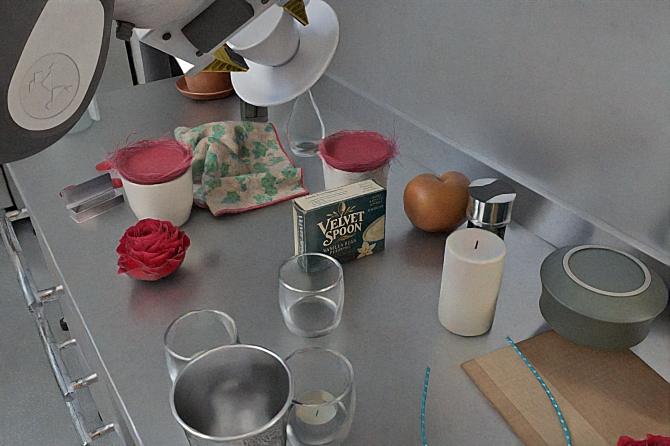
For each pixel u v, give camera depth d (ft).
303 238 2.328
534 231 2.628
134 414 1.872
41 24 0.873
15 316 6.555
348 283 2.376
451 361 2.040
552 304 1.986
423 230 2.665
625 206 2.255
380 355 2.065
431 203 2.493
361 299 2.299
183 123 3.576
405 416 1.859
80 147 3.337
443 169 3.010
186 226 2.704
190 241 2.611
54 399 5.633
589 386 1.930
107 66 7.129
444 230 2.582
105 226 2.709
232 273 2.431
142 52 5.251
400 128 3.197
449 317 2.122
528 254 2.518
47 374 5.882
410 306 2.265
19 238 7.741
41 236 2.684
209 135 3.115
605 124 2.216
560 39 2.260
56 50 0.915
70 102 0.990
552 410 1.855
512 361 2.020
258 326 2.184
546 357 2.033
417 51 2.951
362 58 3.350
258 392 1.617
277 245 2.583
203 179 2.815
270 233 2.655
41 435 5.310
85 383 3.393
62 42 0.919
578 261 2.029
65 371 3.445
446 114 2.922
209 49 1.454
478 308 2.057
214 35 1.417
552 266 2.030
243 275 2.421
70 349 6.153
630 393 1.905
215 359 1.553
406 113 3.179
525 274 2.412
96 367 3.204
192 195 2.675
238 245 2.585
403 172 3.083
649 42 1.982
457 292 2.044
